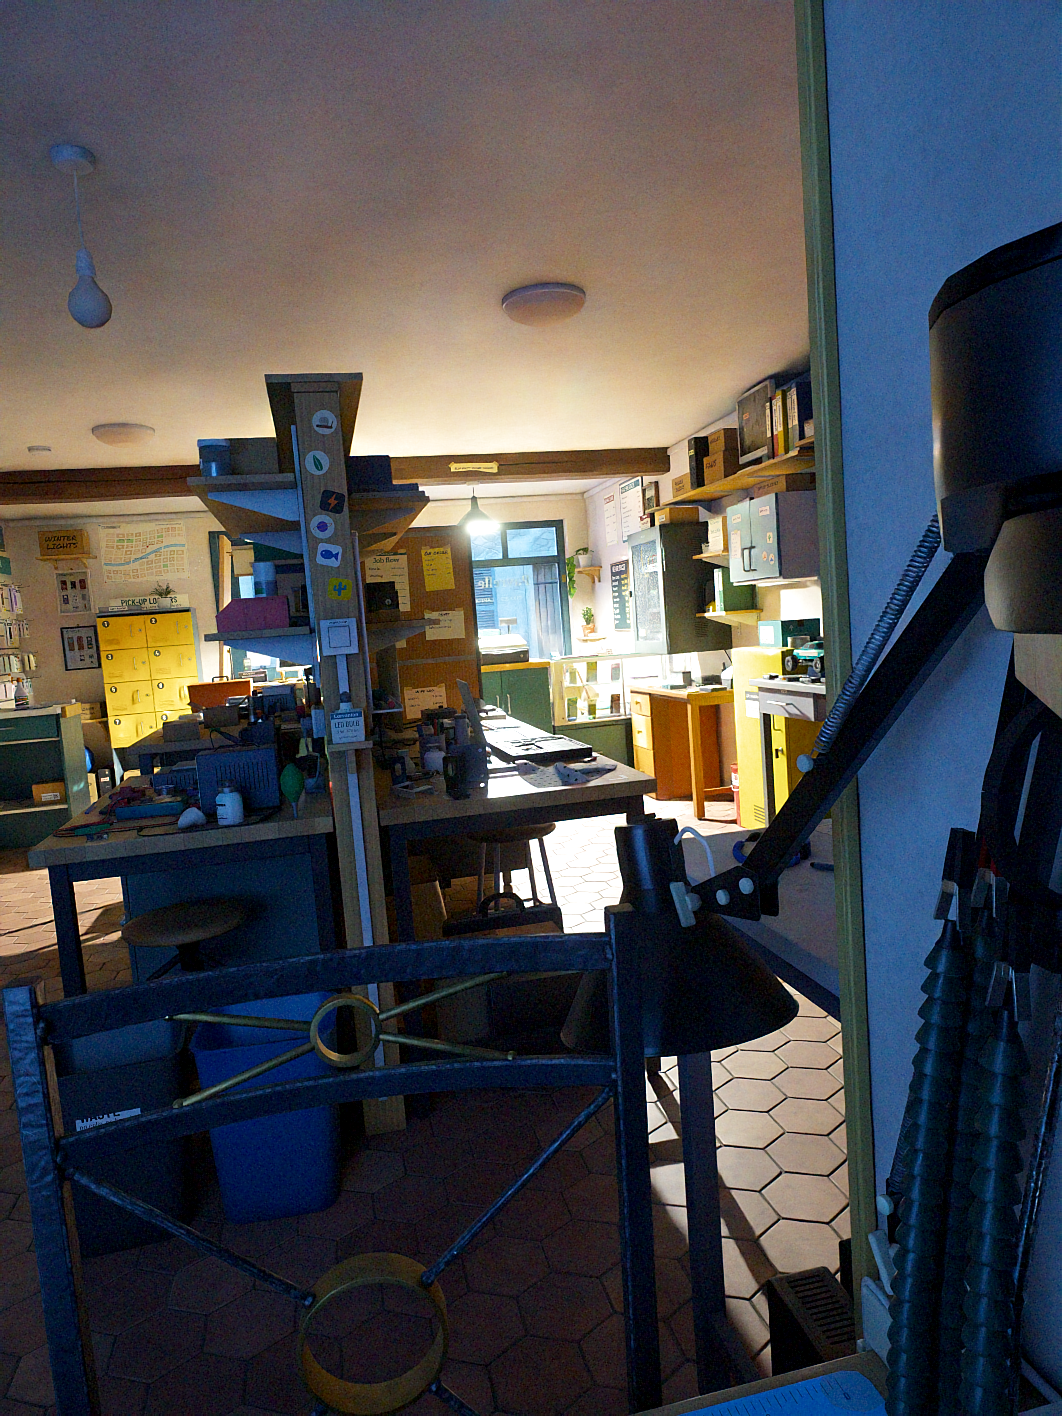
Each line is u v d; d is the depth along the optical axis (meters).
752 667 4.633
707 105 2.119
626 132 2.211
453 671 4.774
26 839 6.098
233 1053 1.908
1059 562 0.090
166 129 2.048
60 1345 0.571
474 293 3.206
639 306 3.475
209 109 1.984
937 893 0.610
